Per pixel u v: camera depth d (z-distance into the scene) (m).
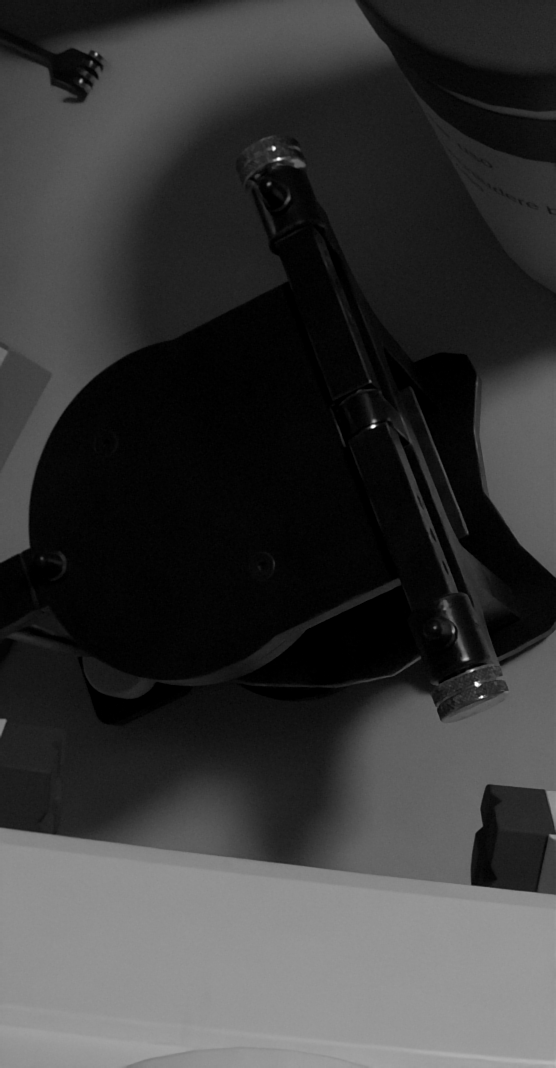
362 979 0.184
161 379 0.372
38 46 0.515
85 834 0.484
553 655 0.466
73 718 0.489
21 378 0.487
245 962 0.181
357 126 0.495
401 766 0.470
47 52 0.514
